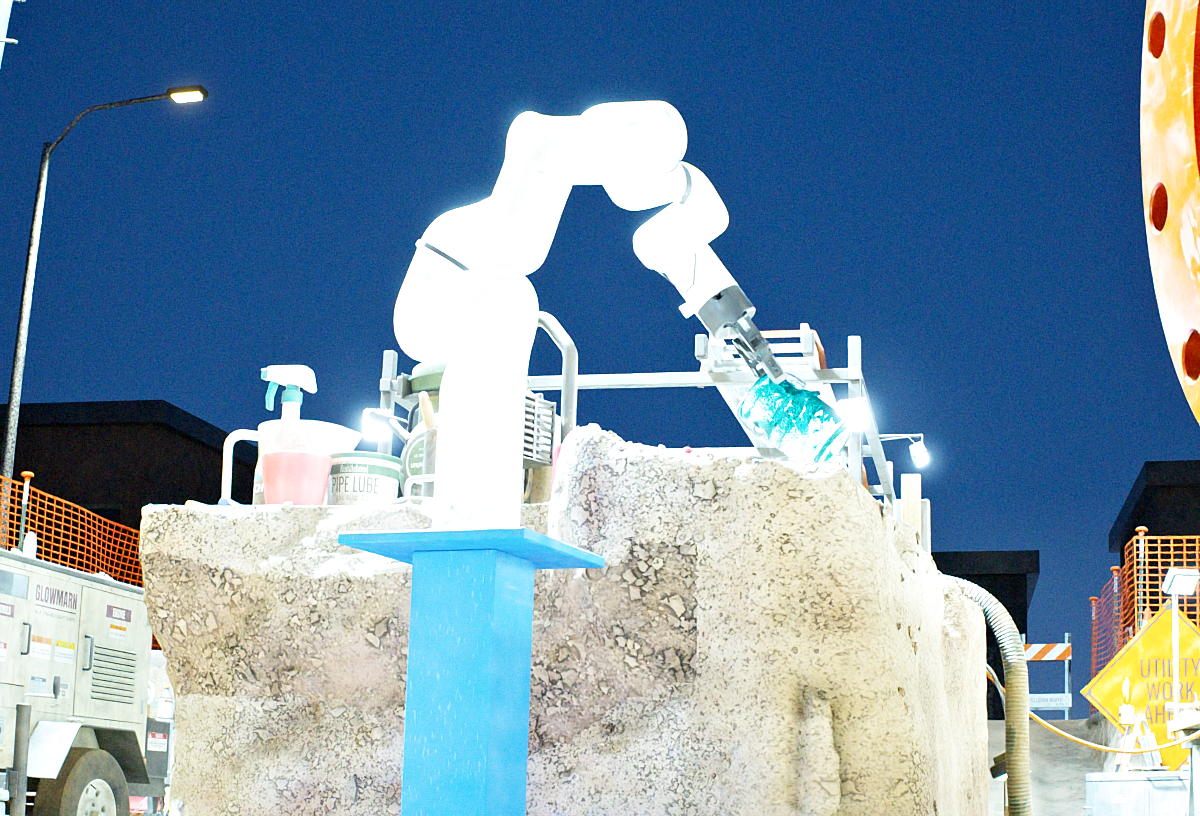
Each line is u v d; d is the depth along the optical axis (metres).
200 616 2.227
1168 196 0.799
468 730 1.655
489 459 1.732
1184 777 8.695
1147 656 10.982
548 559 1.759
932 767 2.038
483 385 1.749
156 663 10.653
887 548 2.041
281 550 2.213
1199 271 0.756
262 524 2.236
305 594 2.175
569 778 1.997
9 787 5.806
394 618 2.128
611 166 1.947
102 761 6.862
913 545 2.203
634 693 2.000
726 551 1.976
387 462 2.443
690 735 1.954
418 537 1.660
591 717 2.024
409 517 2.192
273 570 2.197
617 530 1.999
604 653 2.004
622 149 1.933
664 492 2.007
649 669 1.989
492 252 1.839
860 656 1.947
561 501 2.057
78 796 6.647
